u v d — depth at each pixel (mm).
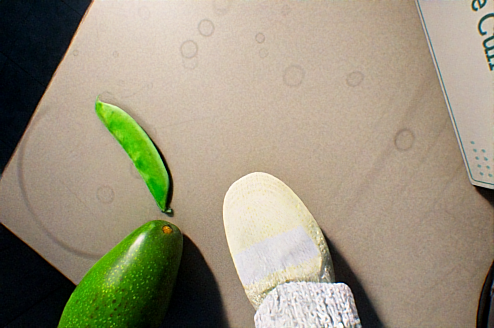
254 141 136
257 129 135
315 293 83
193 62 135
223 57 133
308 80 127
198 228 148
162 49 137
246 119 135
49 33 966
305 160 133
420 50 118
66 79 149
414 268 132
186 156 143
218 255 149
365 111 125
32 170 161
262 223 92
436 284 131
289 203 101
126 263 112
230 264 148
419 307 134
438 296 132
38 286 922
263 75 131
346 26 121
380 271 135
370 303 138
